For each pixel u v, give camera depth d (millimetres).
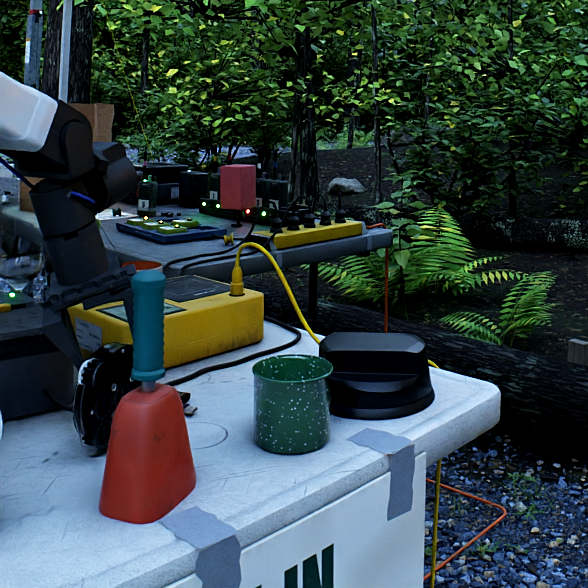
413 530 752
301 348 1072
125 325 920
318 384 744
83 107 2327
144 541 553
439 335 2587
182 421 647
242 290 1091
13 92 669
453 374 971
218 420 805
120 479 590
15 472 648
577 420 2118
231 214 2304
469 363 2412
